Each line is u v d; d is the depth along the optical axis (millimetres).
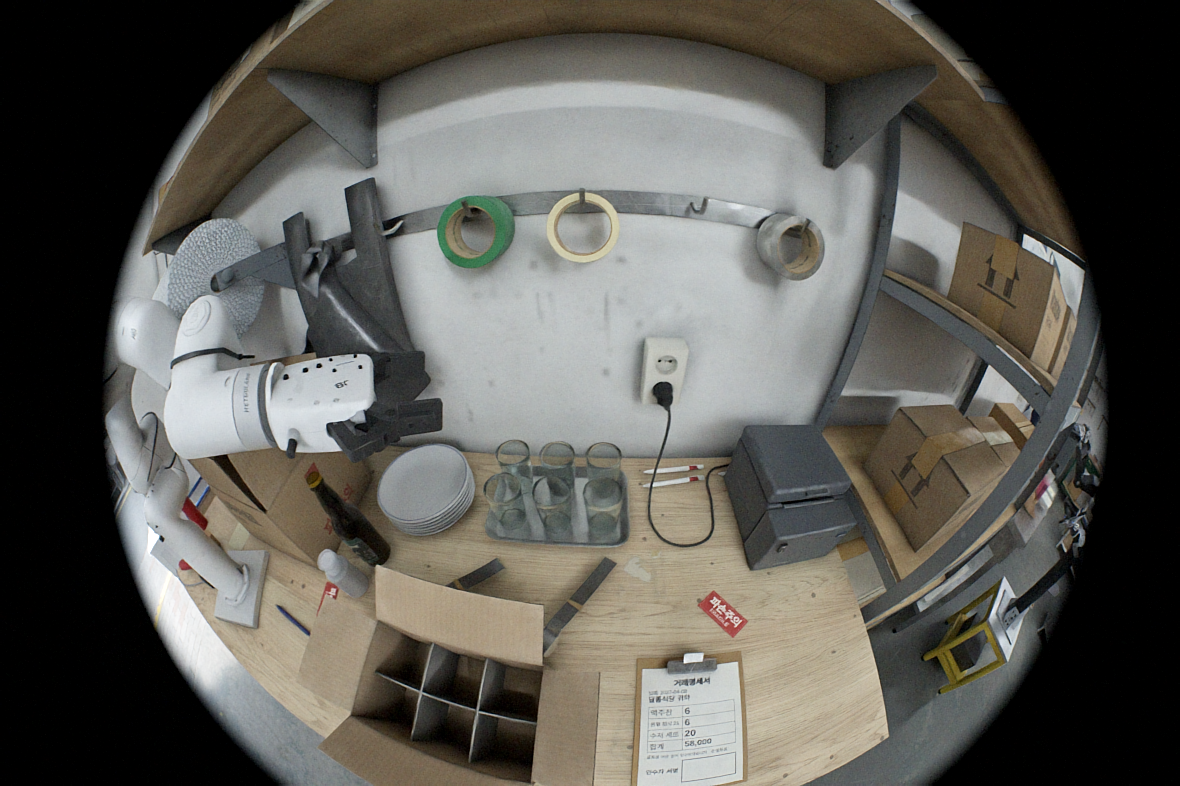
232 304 272
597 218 423
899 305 462
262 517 279
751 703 273
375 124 277
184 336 80
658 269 470
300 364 194
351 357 235
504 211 371
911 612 796
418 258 445
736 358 564
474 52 231
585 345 554
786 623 374
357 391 200
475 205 349
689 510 584
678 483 638
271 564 346
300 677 129
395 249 430
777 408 634
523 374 590
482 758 179
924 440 355
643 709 286
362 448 177
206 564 167
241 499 252
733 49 225
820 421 620
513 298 500
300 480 368
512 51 241
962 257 223
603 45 243
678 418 652
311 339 418
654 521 565
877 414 645
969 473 267
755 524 474
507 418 656
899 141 226
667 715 275
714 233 429
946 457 305
